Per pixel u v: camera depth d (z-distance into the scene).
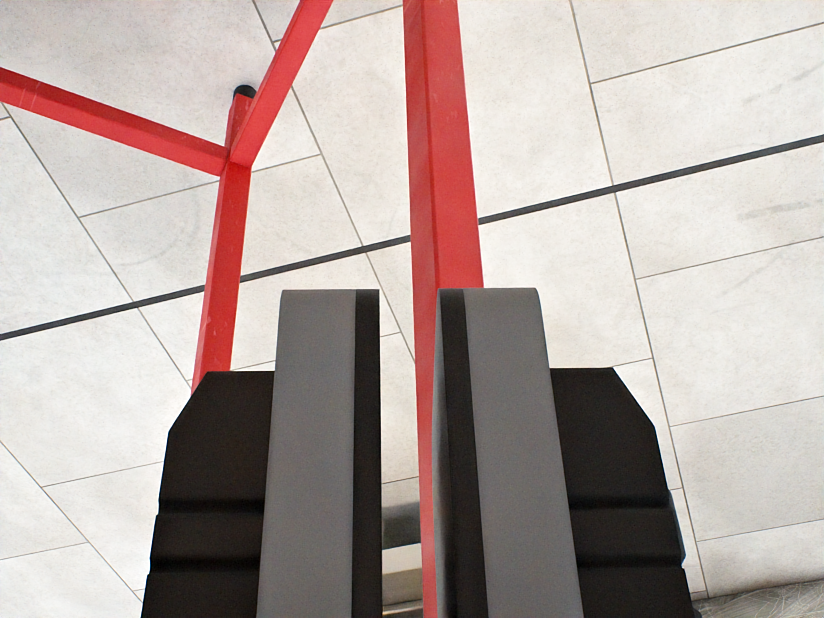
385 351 1.555
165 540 0.071
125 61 1.234
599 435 0.076
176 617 0.067
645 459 0.075
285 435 0.071
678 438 1.692
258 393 0.079
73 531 1.837
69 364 1.565
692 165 1.341
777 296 1.491
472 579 0.064
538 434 0.071
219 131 1.299
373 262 1.441
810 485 1.776
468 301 0.079
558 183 1.357
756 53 1.237
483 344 0.076
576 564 0.070
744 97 1.276
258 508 0.073
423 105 0.622
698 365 1.582
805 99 1.279
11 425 1.653
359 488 0.069
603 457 0.075
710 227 1.408
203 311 1.042
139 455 1.704
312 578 0.064
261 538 0.071
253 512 0.073
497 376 0.074
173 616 0.067
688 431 1.681
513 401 0.073
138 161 1.327
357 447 0.071
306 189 1.359
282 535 0.066
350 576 0.065
